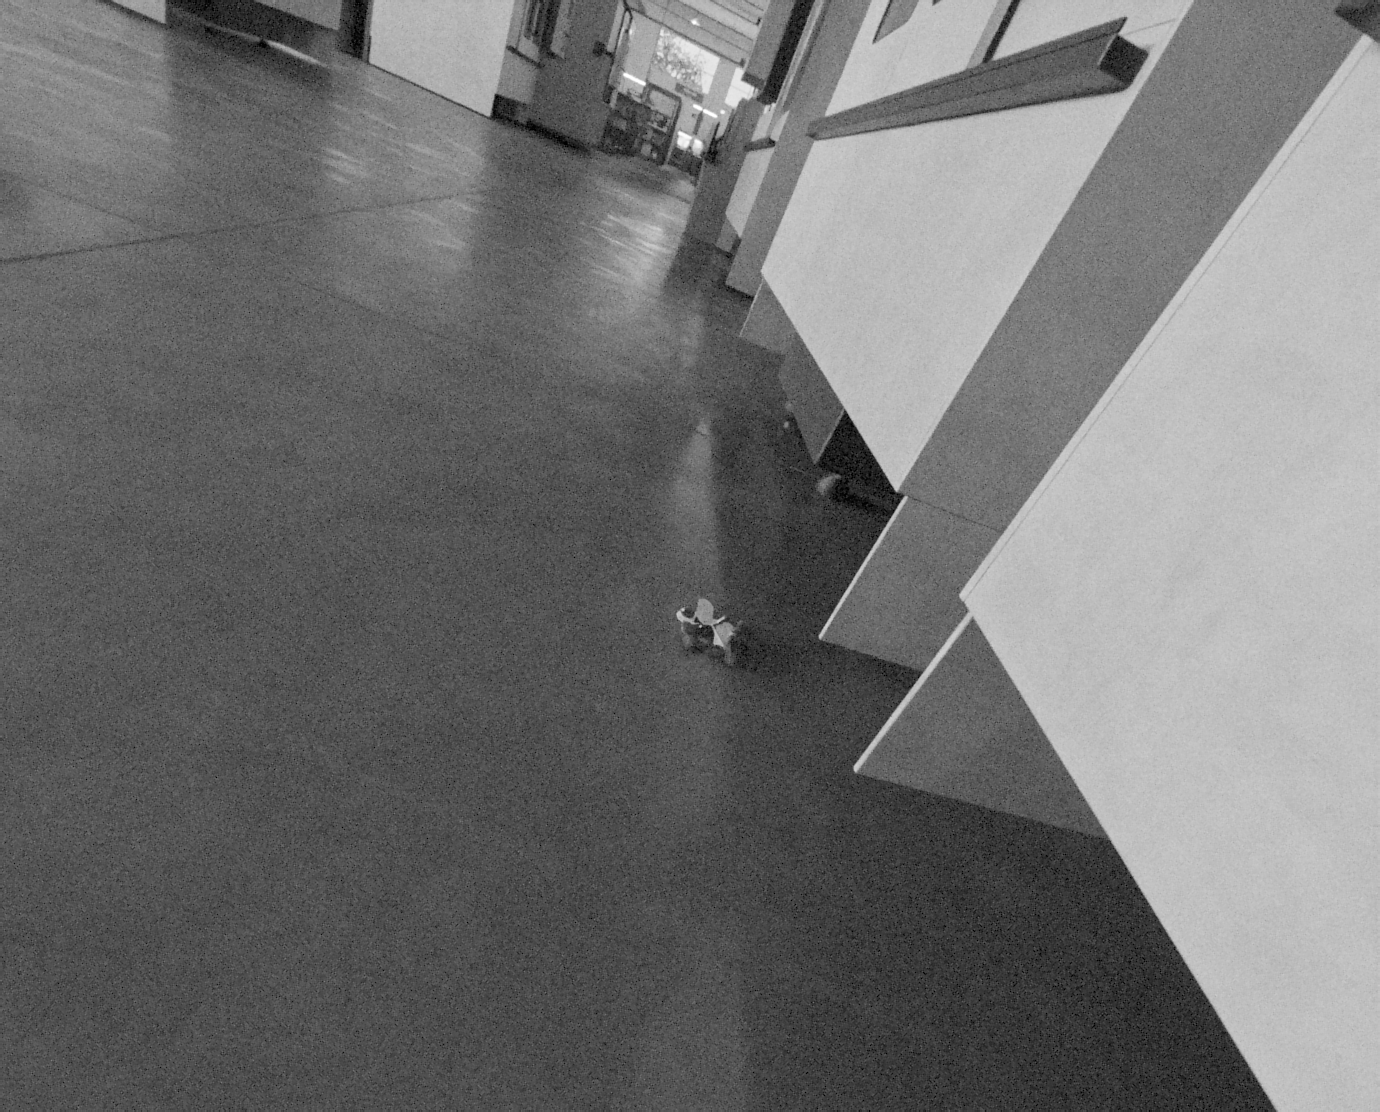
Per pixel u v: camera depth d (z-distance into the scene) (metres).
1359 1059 0.293
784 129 3.623
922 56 1.328
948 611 1.017
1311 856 0.333
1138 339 0.805
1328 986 0.311
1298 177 0.464
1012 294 0.779
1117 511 0.523
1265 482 0.417
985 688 0.744
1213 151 0.703
